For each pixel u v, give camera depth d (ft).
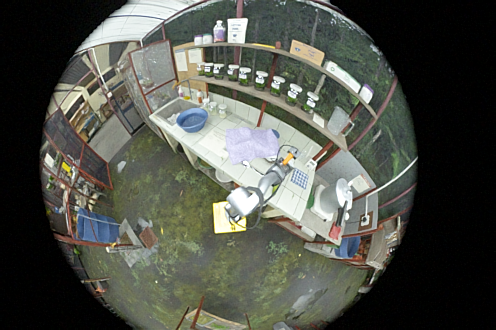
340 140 1.385
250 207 0.873
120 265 2.136
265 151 2.466
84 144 2.720
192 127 2.695
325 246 2.469
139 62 3.843
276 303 1.872
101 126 8.165
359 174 1.658
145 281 2.145
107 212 3.661
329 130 1.486
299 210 2.008
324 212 2.134
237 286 2.722
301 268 2.903
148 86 3.093
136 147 6.236
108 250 1.301
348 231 1.651
